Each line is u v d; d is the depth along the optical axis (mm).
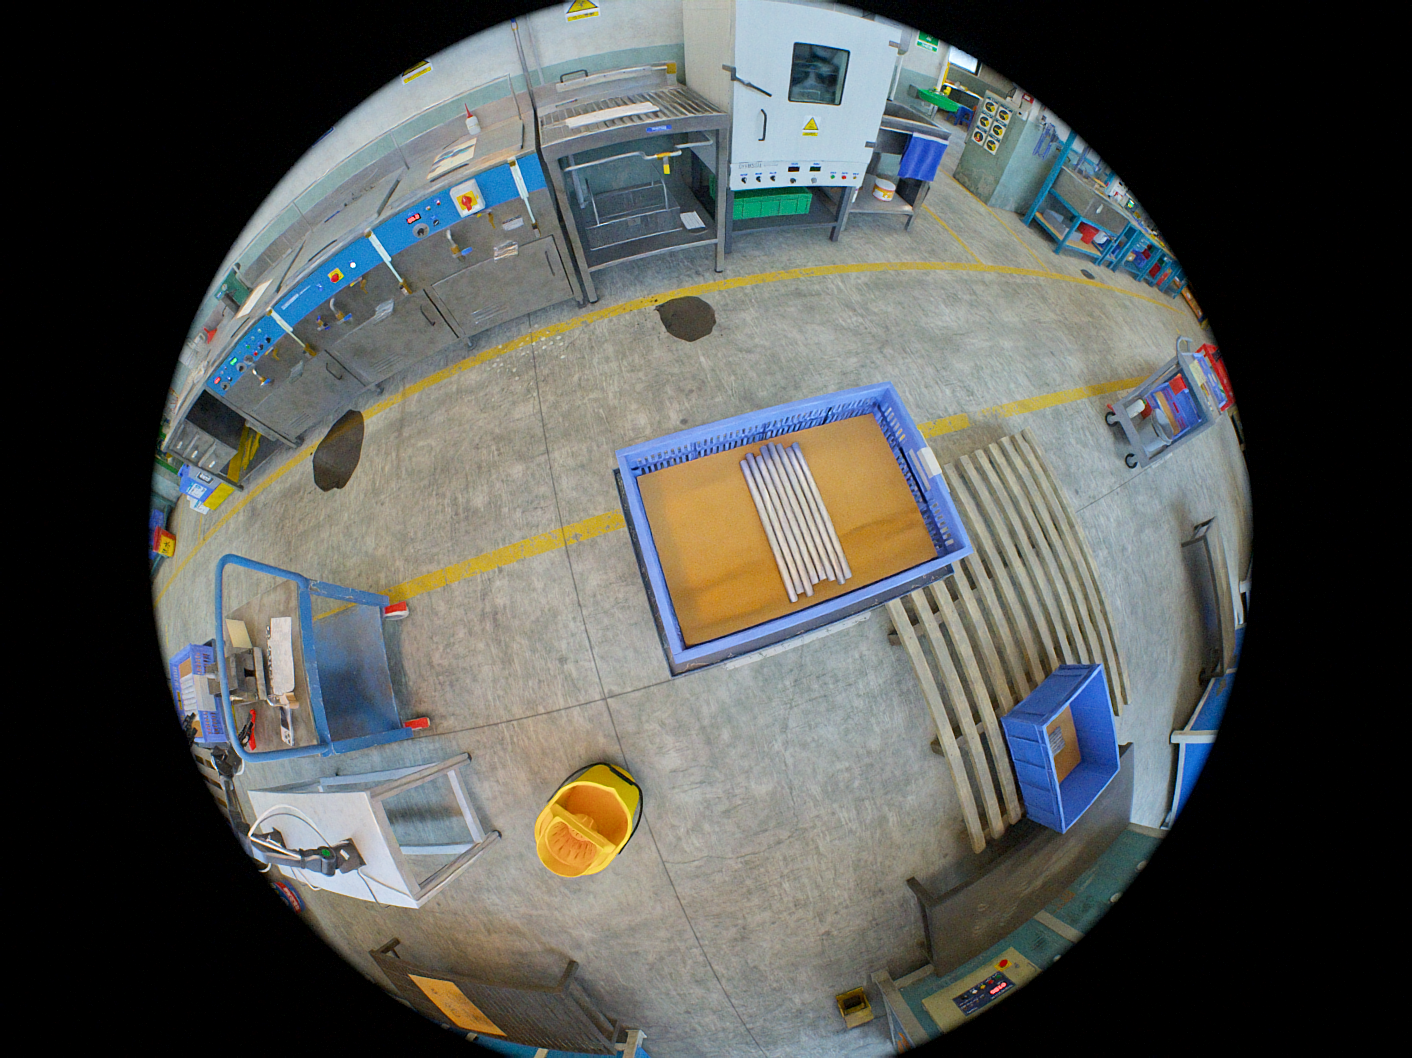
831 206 2047
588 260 1596
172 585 1431
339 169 851
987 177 2018
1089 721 996
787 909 1086
